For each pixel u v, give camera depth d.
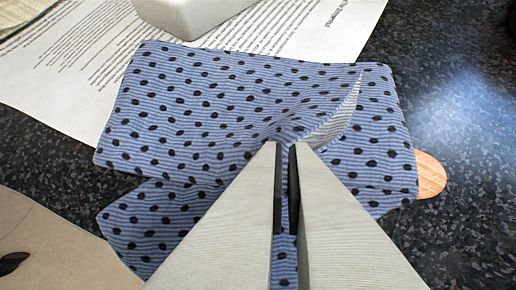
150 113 0.132
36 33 0.174
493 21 0.172
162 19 0.149
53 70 0.160
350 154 0.117
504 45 0.164
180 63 0.139
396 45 0.163
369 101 0.127
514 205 0.124
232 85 0.132
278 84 0.130
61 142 0.141
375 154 0.115
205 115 0.130
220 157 0.111
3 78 0.159
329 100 0.110
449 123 0.142
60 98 0.151
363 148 0.117
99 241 0.947
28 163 0.137
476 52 0.162
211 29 0.164
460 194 0.127
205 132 0.125
